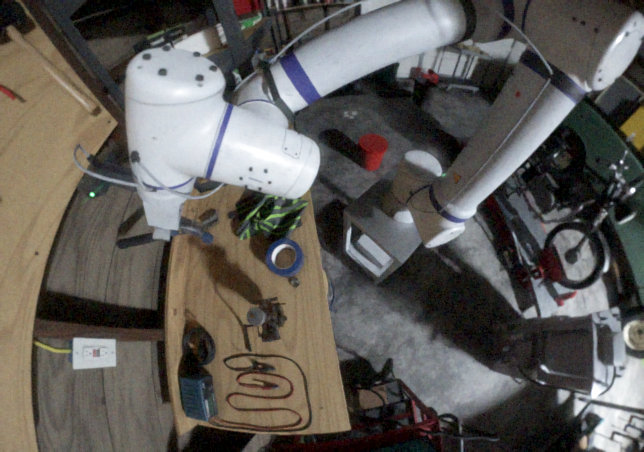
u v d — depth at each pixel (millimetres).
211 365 460
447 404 915
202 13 637
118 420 186
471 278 1301
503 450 595
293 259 598
